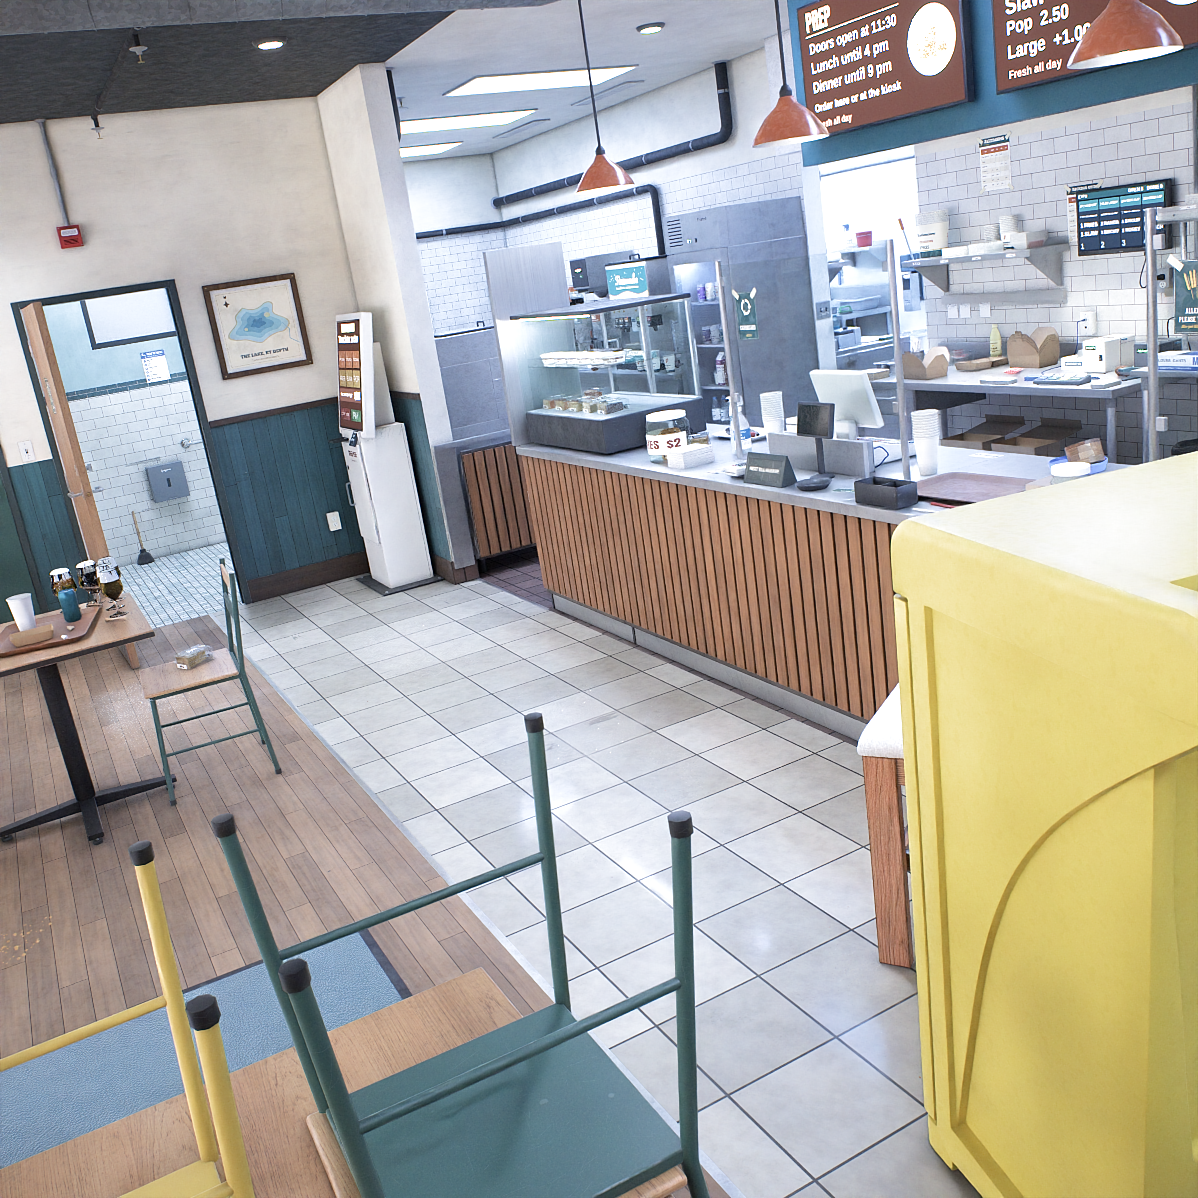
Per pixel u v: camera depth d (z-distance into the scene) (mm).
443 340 6786
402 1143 1390
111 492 8991
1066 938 1711
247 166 6844
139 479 9073
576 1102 1416
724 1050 2628
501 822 3895
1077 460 3595
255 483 7220
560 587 5988
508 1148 1357
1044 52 4563
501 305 5758
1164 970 1549
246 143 6816
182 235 6744
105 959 3402
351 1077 1576
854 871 3276
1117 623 1402
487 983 1744
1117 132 5535
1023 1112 1942
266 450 7214
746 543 4322
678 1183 1297
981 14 4867
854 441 4023
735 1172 2273
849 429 4250
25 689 6232
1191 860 1540
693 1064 1280
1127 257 5673
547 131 10586
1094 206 5664
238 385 7059
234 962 3288
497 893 3450
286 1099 1551
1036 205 6067
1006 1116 2001
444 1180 1322
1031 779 1677
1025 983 1848
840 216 11999
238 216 6873
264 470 7232
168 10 3221
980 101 4997
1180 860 1534
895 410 3797
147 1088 2779
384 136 6321
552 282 5863
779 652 4319
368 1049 1631
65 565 6776
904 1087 2428
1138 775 1474
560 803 3968
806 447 4270
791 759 4033
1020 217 6180
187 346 6868
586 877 3465
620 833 3699
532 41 6302
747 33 7047
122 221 6576
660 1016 2780
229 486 7147
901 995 2720
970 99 4972
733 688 4750
